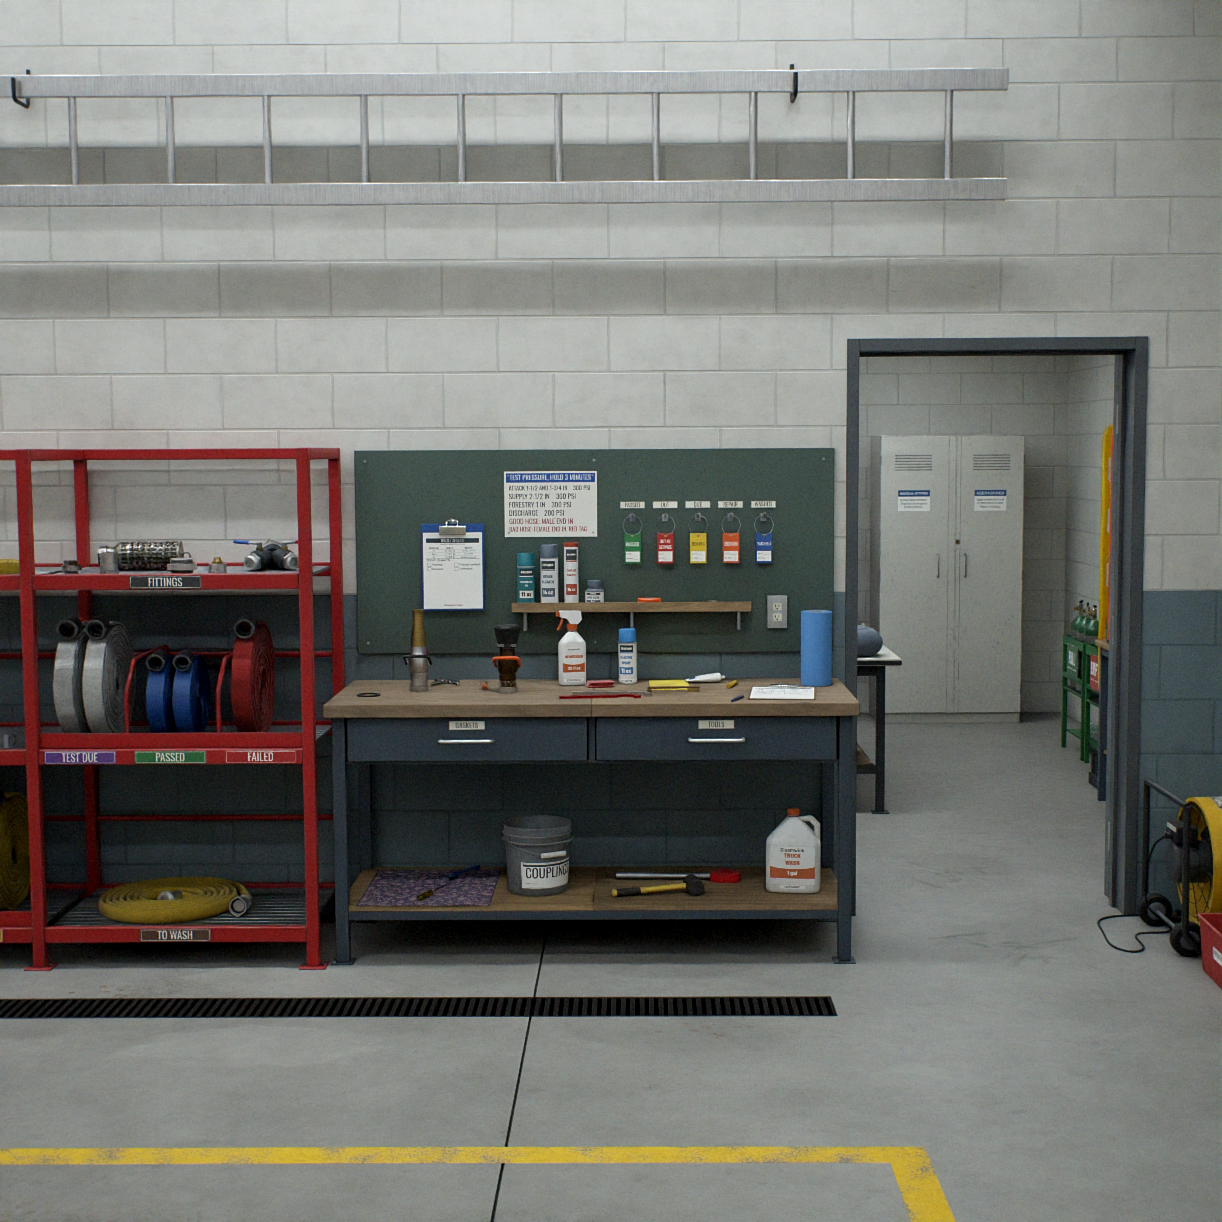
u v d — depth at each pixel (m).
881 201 6.256
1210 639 6.495
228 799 6.592
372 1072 4.965
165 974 5.912
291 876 6.616
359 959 6.070
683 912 5.994
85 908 6.271
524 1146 4.431
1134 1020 5.381
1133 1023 5.353
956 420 11.492
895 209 6.366
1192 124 6.327
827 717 5.912
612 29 6.319
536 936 6.343
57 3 6.334
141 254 6.411
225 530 6.500
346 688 6.304
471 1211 4.055
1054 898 6.841
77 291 6.426
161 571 6.177
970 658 11.160
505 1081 4.887
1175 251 6.368
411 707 5.895
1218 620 6.488
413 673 6.213
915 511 11.079
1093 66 6.312
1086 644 9.790
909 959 6.033
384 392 6.447
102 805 6.599
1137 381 6.404
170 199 6.264
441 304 6.415
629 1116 4.626
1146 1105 4.687
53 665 6.553
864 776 9.410
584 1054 5.101
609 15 6.315
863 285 6.392
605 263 6.395
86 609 6.472
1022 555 11.097
